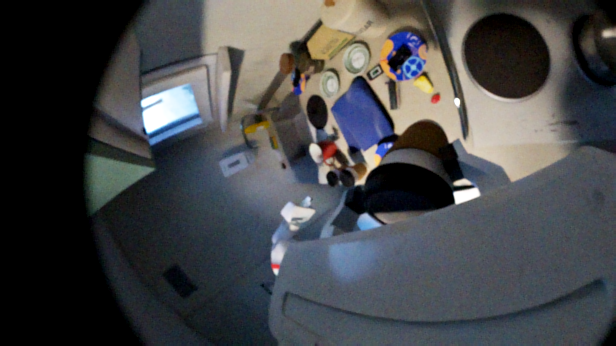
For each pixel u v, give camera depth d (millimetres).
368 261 58
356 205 114
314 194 1365
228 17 165
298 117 952
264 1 181
